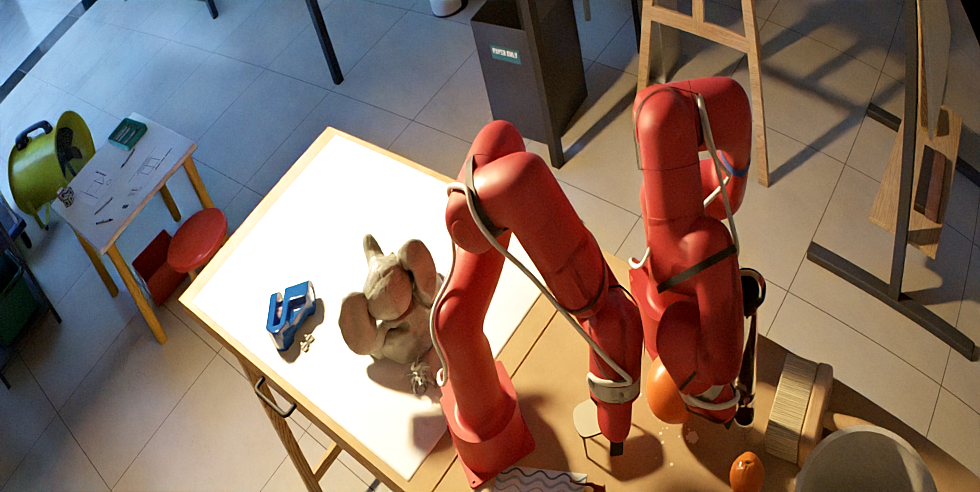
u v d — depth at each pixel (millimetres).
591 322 1076
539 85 2730
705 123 965
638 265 1300
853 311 2207
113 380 3228
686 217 942
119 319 3432
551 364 1448
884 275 2224
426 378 1518
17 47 6334
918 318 2076
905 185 1861
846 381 2105
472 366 1237
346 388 1587
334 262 1793
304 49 4097
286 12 4424
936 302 2101
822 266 2319
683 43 3108
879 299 2183
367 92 3654
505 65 2908
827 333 2205
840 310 2226
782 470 1187
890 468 962
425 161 3233
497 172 971
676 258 954
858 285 2230
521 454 1366
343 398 1577
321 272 1791
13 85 5779
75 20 5959
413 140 3335
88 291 3650
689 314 992
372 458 1479
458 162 3160
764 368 1289
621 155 2876
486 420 1318
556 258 990
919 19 1547
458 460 1412
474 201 992
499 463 1355
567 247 984
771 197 2539
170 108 4313
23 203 4011
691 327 983
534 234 977
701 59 3020
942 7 1767
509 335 1515
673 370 1023
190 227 3039
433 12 3823
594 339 1068
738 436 1245
